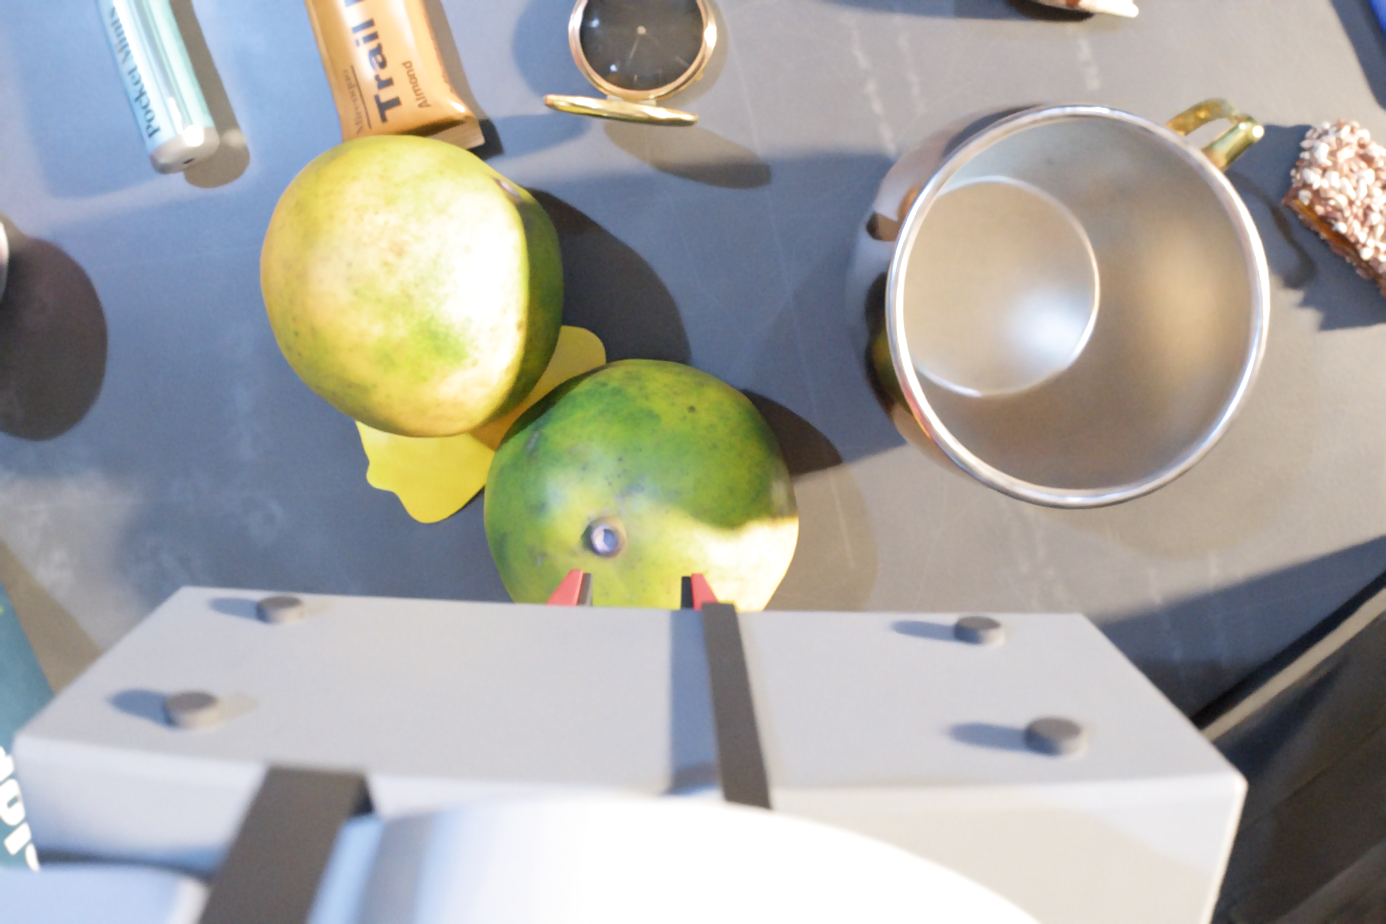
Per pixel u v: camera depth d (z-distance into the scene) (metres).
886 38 0.307
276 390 0.331
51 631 0.350
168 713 0.100
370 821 0.066
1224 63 0.303
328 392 0.260
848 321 0.265
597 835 0.062
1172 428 0.263
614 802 0.066
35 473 0.340
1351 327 0.315
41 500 0.341
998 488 0.234
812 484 0.330
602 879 0.057
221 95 0.316
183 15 0.311
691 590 0.212
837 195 0.315
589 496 0.268
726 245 0.319
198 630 0.125
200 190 0.321
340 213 0.245
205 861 0.096
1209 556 0.330
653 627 0.135
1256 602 0.332
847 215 0.316
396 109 0.299
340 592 0.342
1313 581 0.330
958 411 0.315
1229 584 0.331
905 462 0.328
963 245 0.314
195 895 0.058
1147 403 0.285
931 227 0.313
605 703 0.114
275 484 0.337
